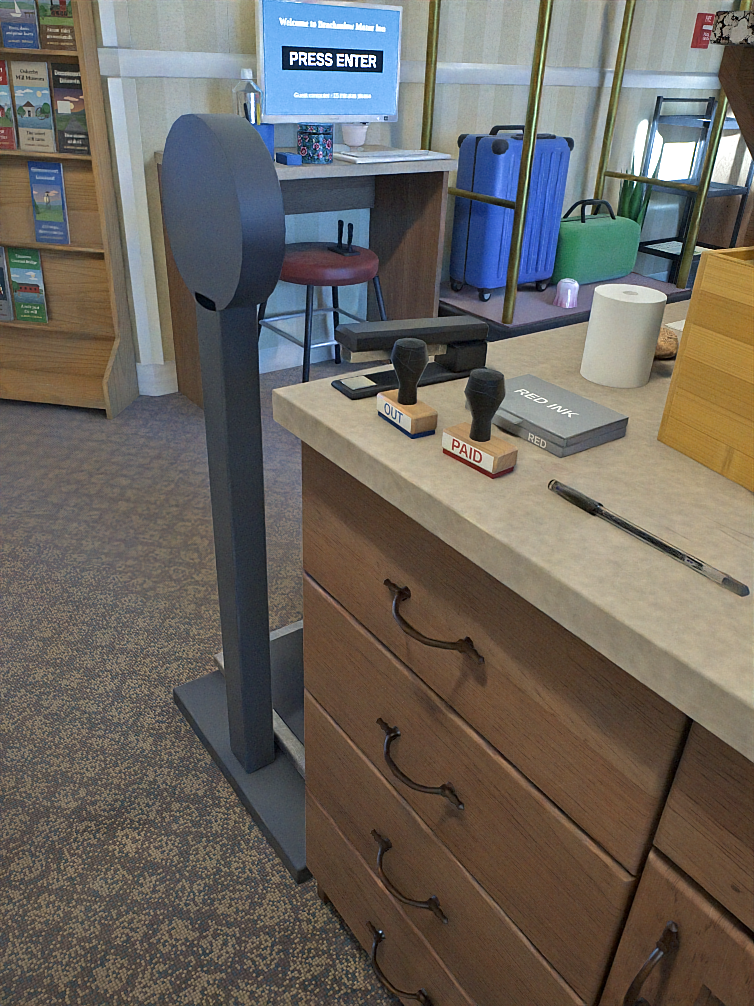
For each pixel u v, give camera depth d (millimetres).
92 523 1890
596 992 579
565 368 758
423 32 2604
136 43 2115
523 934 640
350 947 1024
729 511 528
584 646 485
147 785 1233
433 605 612
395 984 885
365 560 680
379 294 2493
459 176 2672
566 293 2744
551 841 568
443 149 2850
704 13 3305
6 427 2329
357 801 834
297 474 2149
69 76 2101
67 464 2144
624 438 623
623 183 3298
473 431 559
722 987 467
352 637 740
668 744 451
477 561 509
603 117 3255
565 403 635
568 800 539
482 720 599
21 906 1053
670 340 783
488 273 2711
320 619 787
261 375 2782
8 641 1511
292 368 2855
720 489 555
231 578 1037
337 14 2282
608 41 3095
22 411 2433
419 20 2577
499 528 496
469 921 702
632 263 3113
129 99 2149
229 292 813
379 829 807
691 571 463
